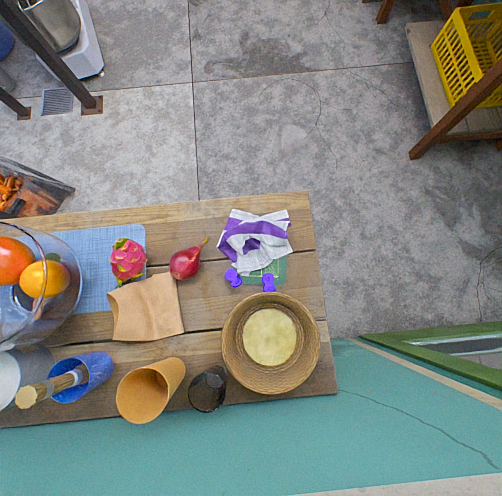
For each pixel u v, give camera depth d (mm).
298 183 1505
